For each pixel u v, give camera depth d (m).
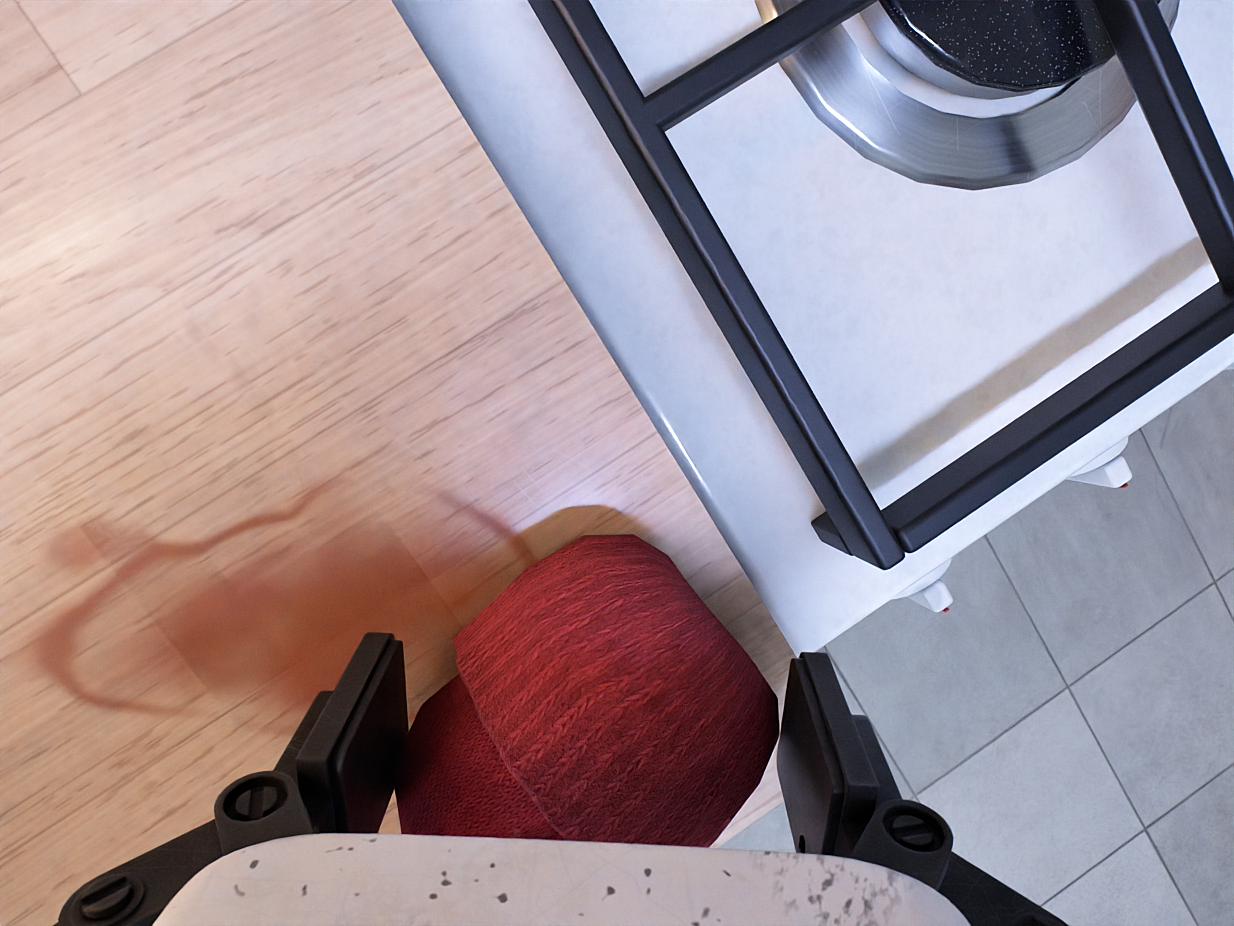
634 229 0.228
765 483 0.242
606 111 0.189
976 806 1.256
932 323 0.245
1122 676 1.273
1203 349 0.213
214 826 0.126
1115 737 1.283
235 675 0.183
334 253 0.176
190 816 0.184
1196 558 1.271
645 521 0.194
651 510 0.194
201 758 0.183
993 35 0.212
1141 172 0.251
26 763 0.177
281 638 0.183
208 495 0.178
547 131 0.221
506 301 0.183
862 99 0.230
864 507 0.203
